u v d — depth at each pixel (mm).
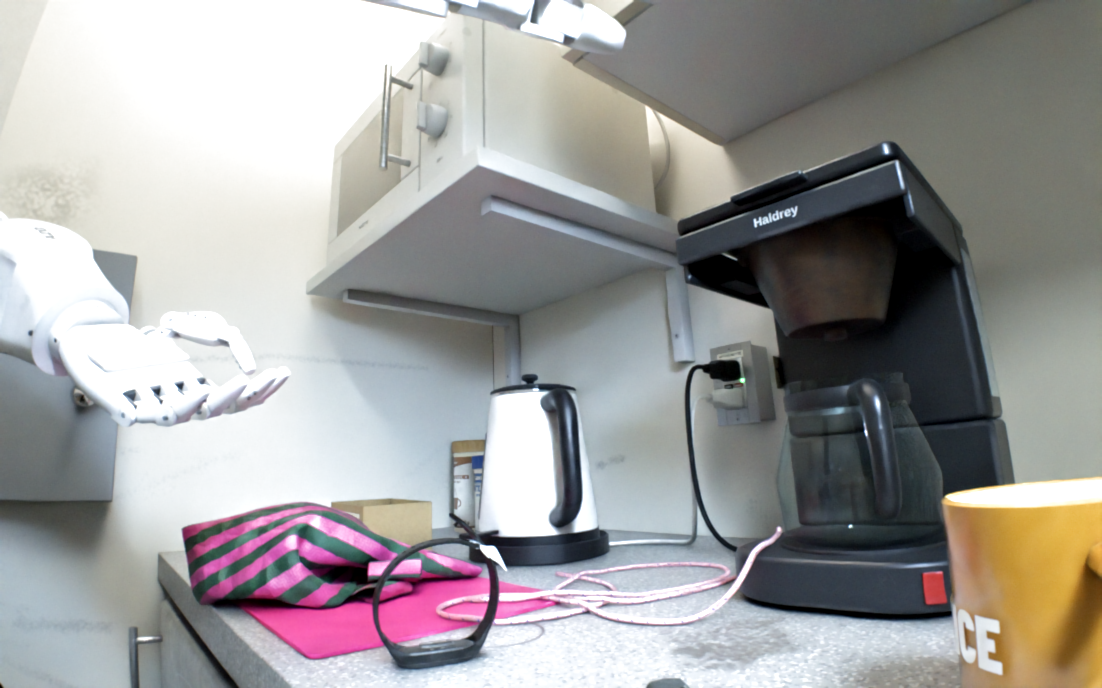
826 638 329
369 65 1233
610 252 815
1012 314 569
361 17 1244
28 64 786
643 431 933
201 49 991
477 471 946
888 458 354
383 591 470
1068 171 538
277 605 465
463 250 840
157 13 945
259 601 478
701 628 375
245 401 369
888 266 448
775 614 393
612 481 970
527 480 687
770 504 753
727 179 870
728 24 620
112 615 733
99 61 866
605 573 587
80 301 385
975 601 169
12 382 651
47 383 680
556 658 332
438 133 718
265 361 965
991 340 582
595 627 394
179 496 833
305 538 486
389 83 783
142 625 755
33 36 794
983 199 602
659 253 869
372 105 931
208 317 433
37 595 674
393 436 1090
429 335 1190
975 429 461
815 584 380
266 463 930
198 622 508
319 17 1172
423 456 1122
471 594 501
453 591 516
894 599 344
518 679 300
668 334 919
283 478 943
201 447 870
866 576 357
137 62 910
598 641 361
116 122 873
